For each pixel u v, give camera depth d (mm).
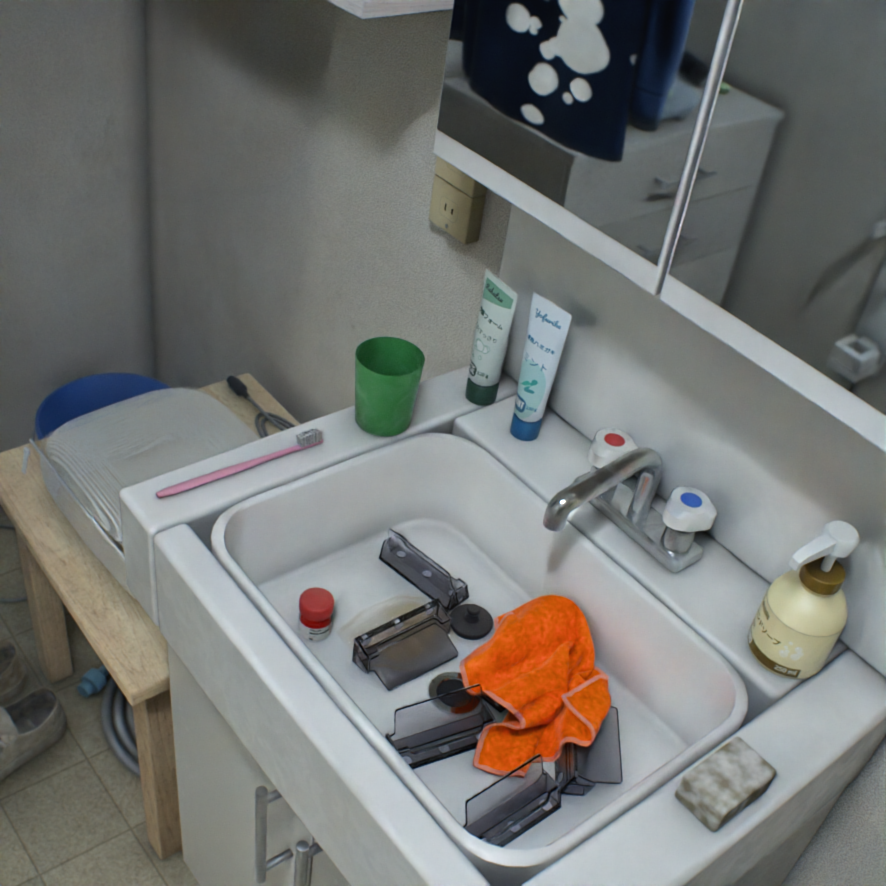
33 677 1815
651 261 874
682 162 816
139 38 1779
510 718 1035
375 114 1351
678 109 802
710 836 826
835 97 697
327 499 1126
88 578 1400
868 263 719
